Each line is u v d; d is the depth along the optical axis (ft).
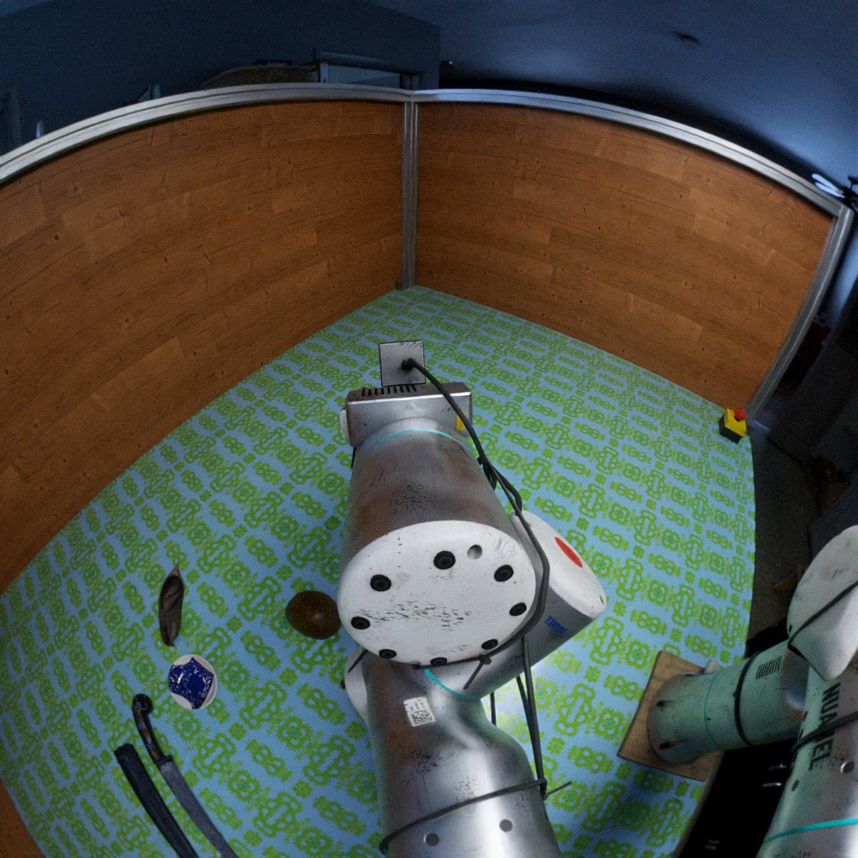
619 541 1.993
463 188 3.230
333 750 1.191
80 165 1.024
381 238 3.637
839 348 4.460
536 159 2.647
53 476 1.641
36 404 1.407
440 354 3.276
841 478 5.575
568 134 2.328
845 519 3.770
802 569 3.671
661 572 1.826
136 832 0.592
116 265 1.586
